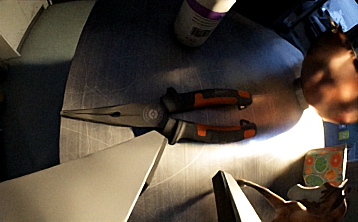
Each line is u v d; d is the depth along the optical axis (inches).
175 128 5.49
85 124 5.40
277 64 10.52
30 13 30.70
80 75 5.82
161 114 5.76
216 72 7.90
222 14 5.38
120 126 5.80
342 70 4.06
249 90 8.33
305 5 140.27
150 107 5.75
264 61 9.85
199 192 5.90
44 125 32.37
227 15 10.20
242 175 6.70
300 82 9.60
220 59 8.29
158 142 2.20
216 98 6.24
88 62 6.08
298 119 9.65
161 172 5.74
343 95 4.37
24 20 28.72
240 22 10.50
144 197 5.26
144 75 6.67
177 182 5.79
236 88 8.03
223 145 6.84
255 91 8.49
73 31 42.09
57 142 32.59
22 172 25.52
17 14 22.98
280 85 9.76
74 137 5.12
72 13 43.79
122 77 6.36
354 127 79.65
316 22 111.76
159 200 5.38
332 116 5.97
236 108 7.64
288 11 64.83
